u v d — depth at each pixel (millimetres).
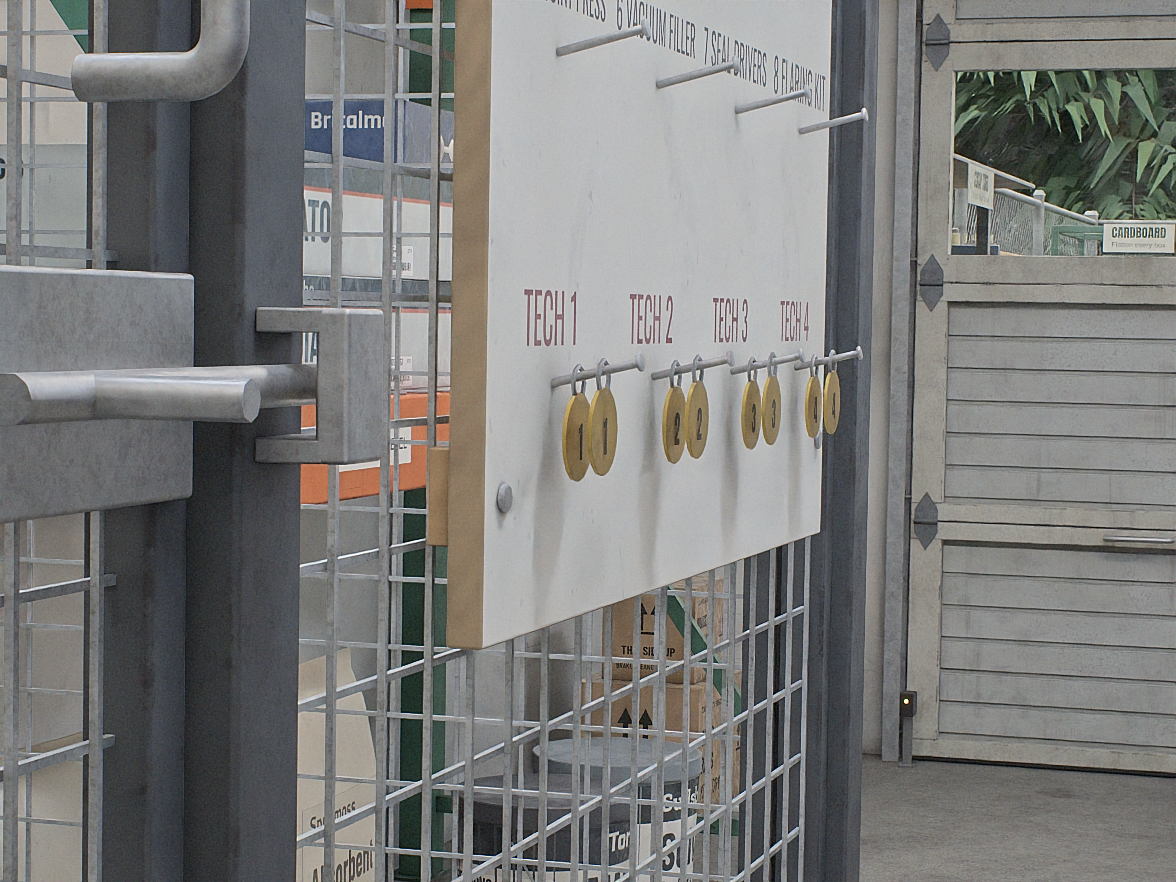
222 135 815
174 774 810
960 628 6601
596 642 6497
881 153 6643
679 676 5839
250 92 817
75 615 3929
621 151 1179
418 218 2815
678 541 1294
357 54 4907
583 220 1128
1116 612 6481
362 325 826
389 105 988
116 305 749
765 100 1369
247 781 831
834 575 1748
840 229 1736
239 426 819
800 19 1513
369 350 832
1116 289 6418
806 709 1722
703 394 1239
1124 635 6477
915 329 6574
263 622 839
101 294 740
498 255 1024
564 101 1097
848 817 1758
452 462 1021
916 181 6601
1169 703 6451
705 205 1323
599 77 1143
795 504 1542
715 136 1337
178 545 808
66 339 722
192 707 827
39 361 708
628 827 4080
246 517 824
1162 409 6431
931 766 6545
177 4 795
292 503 858
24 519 704
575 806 1243
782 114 1478
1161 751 6469
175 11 794
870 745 6722
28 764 747
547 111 1076
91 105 790
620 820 4053
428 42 5049
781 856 1768
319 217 2581
